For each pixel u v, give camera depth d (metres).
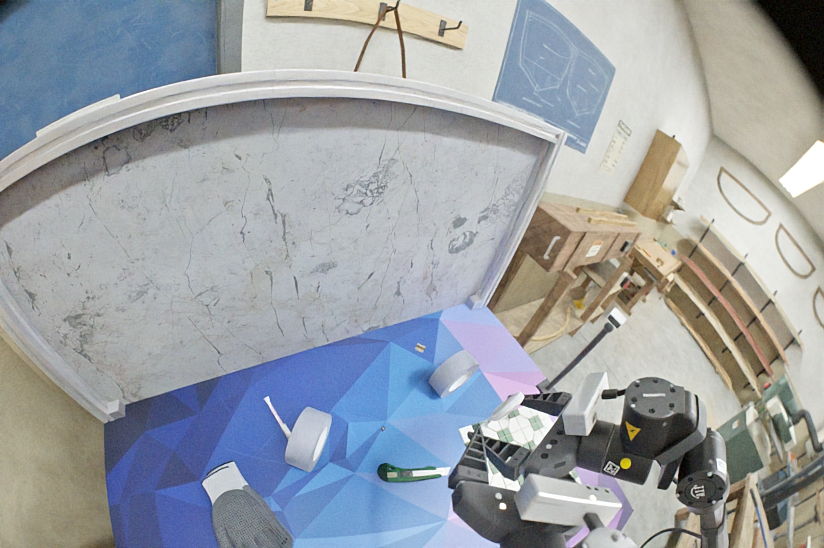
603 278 2.025
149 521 0.413
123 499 0.422
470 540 0.499
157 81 0.409
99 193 0.252
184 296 0.466
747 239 1.650
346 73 0.276
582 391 0.237
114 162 0.237
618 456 0.192
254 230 0.446
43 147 0.136
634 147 1.231
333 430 0.638
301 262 0.548
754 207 1.321
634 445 0.170
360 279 0.663
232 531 0.428
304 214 0.470
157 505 0.442
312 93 0.283
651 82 0.752
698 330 2.990
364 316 0.779
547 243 1.083
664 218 2.455
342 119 0.362
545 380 0.794
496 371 0.809
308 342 0.752
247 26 0.362
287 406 0.660
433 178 0.524
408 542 0.491
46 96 0.213
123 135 0.219
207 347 0.589
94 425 1.029
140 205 0.306
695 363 2.489
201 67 0.446
